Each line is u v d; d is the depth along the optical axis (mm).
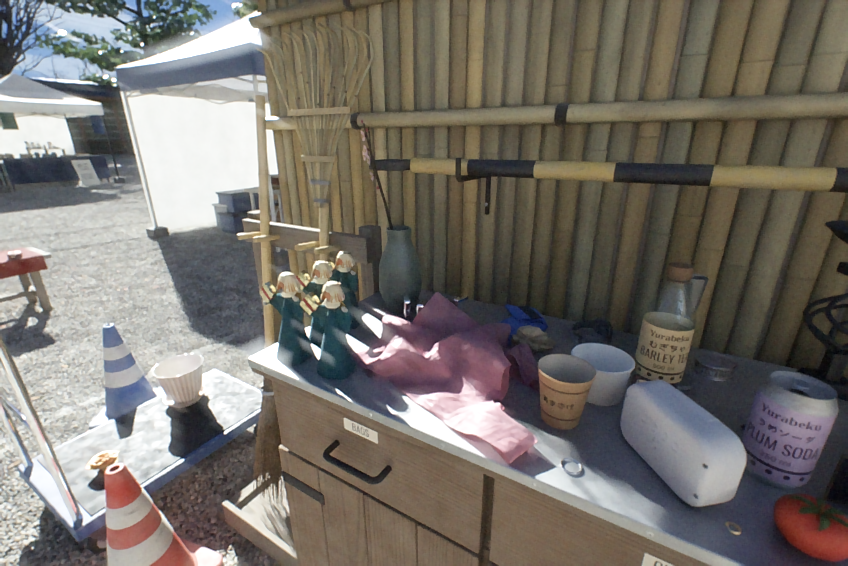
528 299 1007
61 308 3131
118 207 7742
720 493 412
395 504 655
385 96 1050
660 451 461
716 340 812
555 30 799
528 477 475
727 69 681
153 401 1733
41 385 2144
